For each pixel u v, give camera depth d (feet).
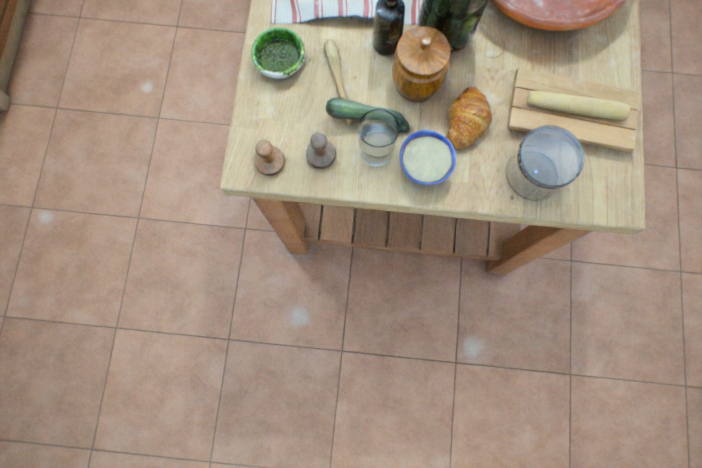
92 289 5.775
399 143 3.246
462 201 3.164
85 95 6.305
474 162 3.221
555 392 5.568
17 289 5.768
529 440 5.456
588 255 5.909
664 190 6.092
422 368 5.612
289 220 4.285
